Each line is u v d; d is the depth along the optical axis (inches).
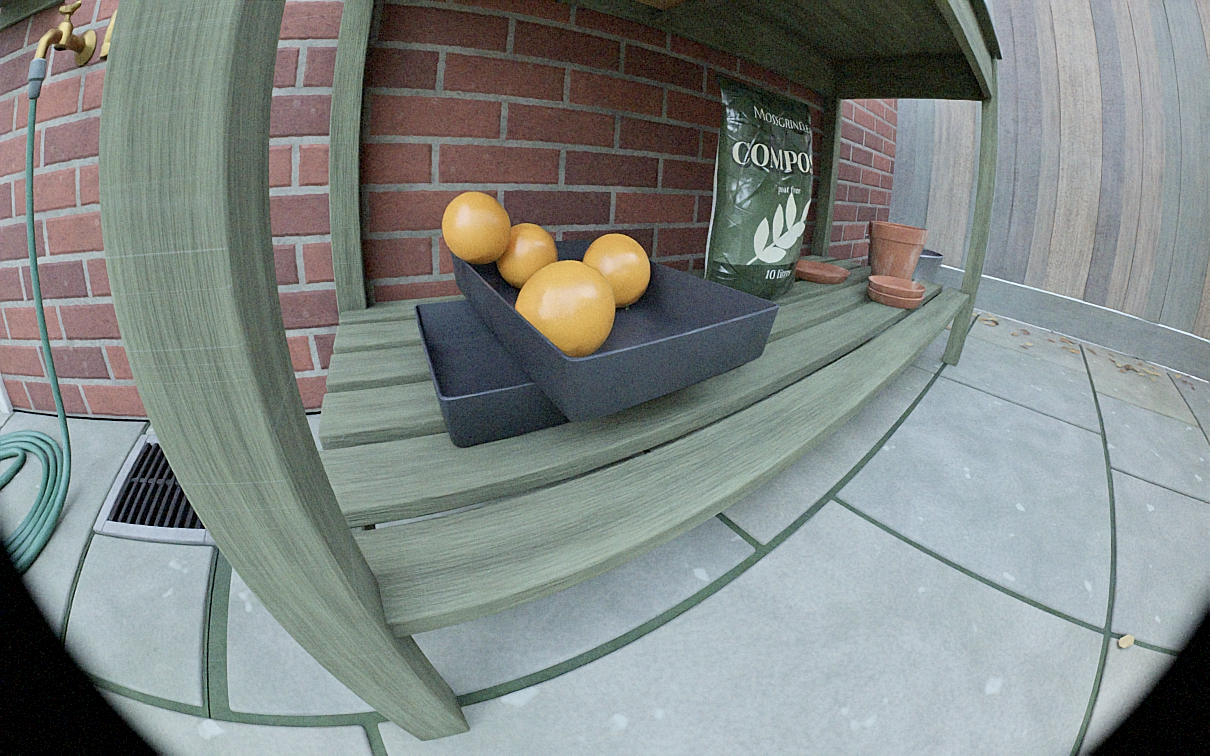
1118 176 27.82
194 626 4.05
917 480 17.49
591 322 11.03
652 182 32.20
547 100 25.92
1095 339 31.69
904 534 13.85
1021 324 42.95
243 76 2.59
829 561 13.20
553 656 9.17
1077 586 5.67
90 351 9.38
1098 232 31.78
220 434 2.61
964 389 27.17
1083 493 10.97
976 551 11.11
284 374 3.89
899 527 14.32
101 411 9.61
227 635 4.79
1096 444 14.40
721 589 12.47
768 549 14.63
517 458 10.38
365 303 19.89
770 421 12.84
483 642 9.26
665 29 28.39
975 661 5.55
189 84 2.02
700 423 13.60
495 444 10.87
